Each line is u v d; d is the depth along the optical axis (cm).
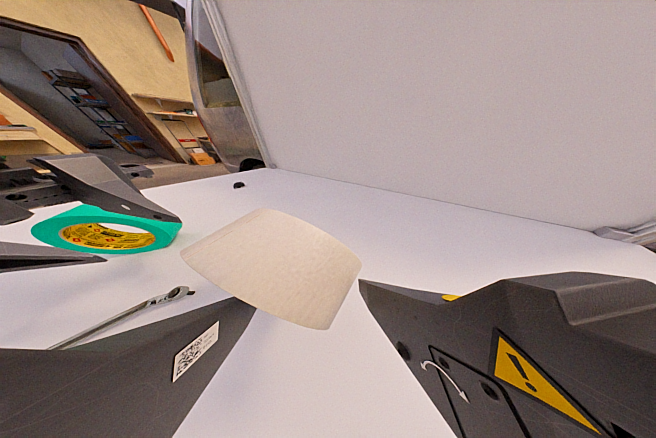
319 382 12.0
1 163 8.4
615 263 25.0
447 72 28.1
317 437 9.8
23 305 16.2
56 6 166.2
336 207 39.8
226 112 86.6
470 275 21.8
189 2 65.9
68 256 6.7
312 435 9.9
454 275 21.7
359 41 31.0
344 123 44.3
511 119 28.2
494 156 33.0
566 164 28.7
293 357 13.3
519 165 32.0
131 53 214.0
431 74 29.3
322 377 12.2
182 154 307.9
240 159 114.3
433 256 24.9
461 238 29.6
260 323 15.5
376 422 10.4
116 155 382.1
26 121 179.9
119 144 389.2
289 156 66.6
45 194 9.2
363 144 45.9
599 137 24.9
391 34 28.3
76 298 17.0
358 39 30.9
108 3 186.9
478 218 37.1
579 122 24.9
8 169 8.2
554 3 19.7
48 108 402.2
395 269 22.3
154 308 16.4
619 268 24.0
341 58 34.3
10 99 171.2
